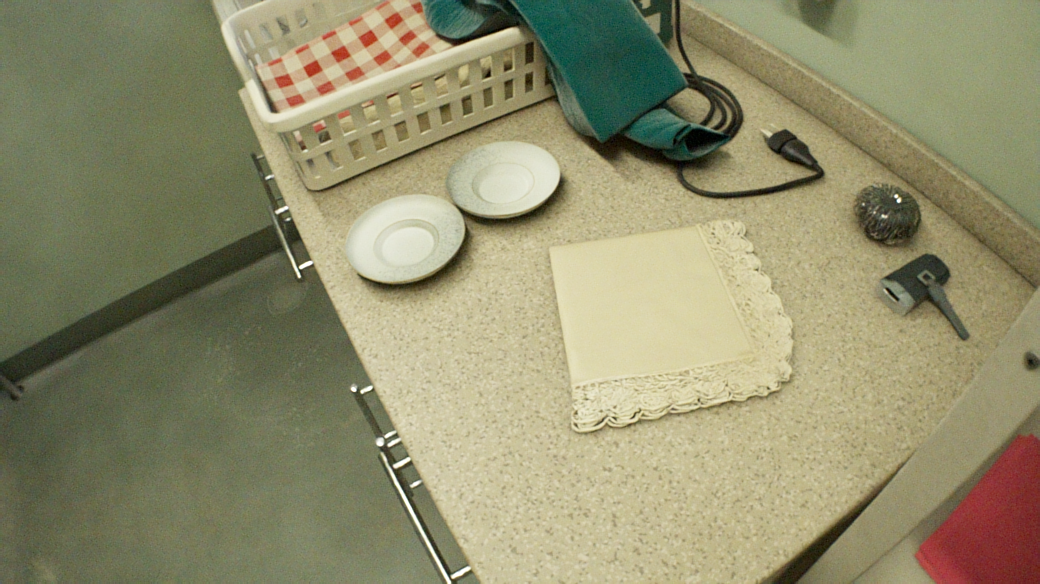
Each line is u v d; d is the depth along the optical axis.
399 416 0.525
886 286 0.549
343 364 1.675
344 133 0.712
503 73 0.733
